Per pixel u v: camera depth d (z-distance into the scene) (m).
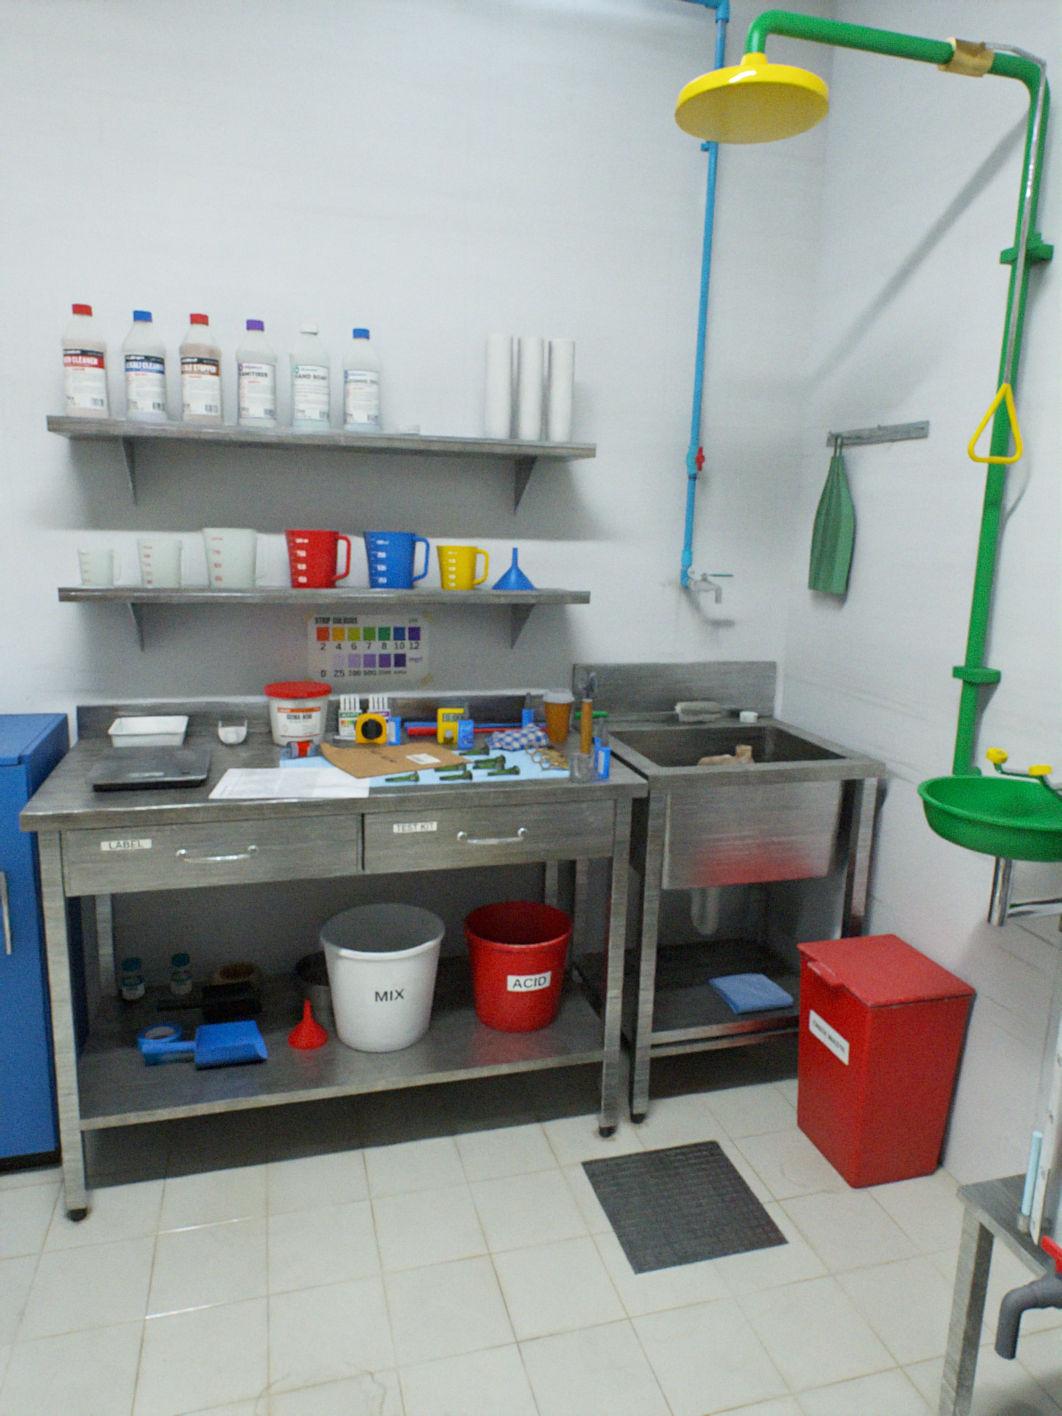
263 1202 1.965
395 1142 2.164
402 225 2.232
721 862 2.229
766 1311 1.730
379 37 2.143
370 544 2.203
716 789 2.179
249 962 2.475
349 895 2.514
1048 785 1.534
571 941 2.668
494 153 2.256
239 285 2.163
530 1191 2.020
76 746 2.165
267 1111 2.262
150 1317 1.679
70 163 2.030
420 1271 1.798
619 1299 1.748
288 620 2.335
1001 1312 1.133
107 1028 2.182
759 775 2.142
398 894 2.551
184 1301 1.714
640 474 2.508
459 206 2.258
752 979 2.518
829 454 2.493
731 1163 2.125
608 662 2.586
